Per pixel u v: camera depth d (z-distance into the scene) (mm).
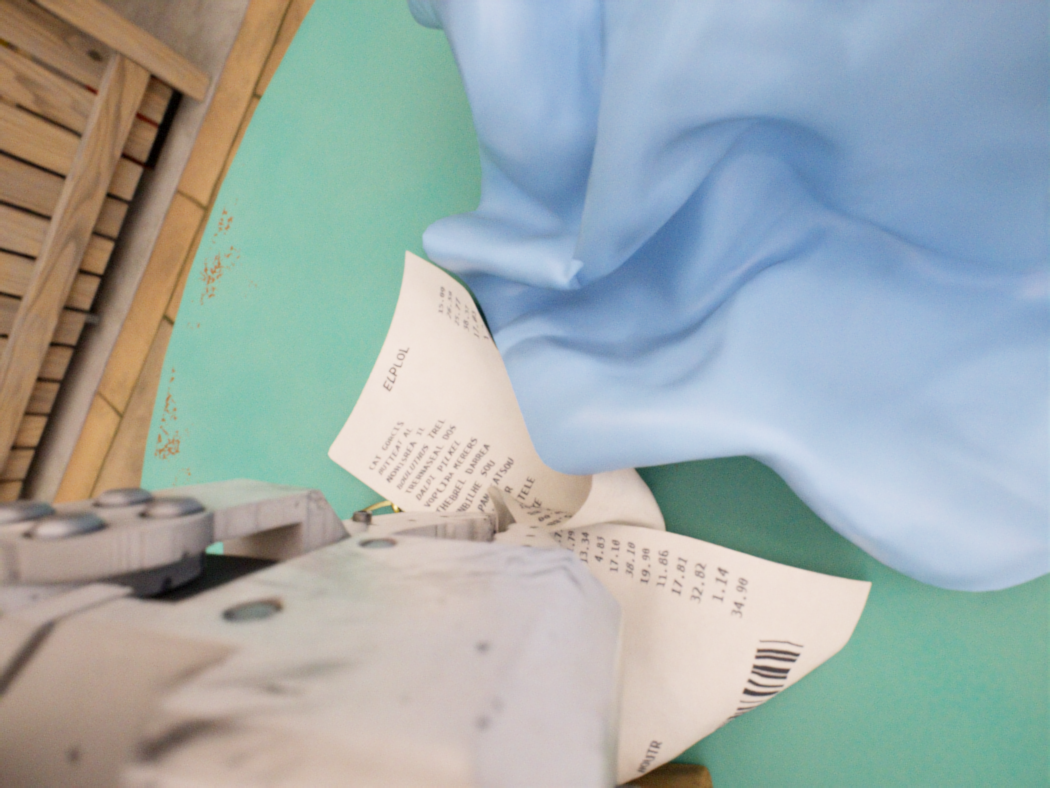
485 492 141
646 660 108
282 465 176
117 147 1294
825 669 110
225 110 1346
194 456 195
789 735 111
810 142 81
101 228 1374
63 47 1162
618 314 123
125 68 1235
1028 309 97
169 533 55
